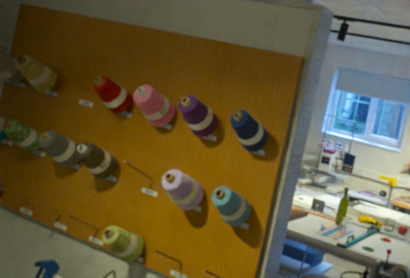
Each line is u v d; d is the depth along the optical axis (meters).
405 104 7.075
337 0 3.923
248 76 1.869
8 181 2.301
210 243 1.879
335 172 7.116
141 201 2.012
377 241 4.066
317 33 1.813
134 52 2.079
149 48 2.052
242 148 1.857
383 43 6.107
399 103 7.109
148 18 2.103
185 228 1.925
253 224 1.818
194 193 1.826
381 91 7.221
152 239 1.979
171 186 1.761
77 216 2.132
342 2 3.963
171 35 2.015
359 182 7.194
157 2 2.091
